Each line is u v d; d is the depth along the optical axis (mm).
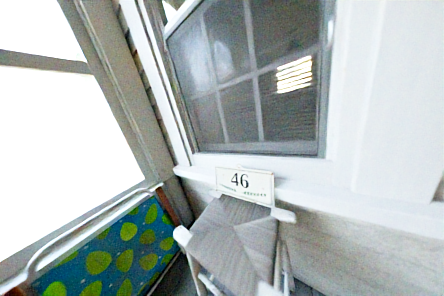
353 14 236
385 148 268
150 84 673
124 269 566
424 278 332
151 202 704
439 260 301
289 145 431
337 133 319
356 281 452
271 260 292
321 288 561
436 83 207
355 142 304
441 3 181
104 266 516
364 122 272
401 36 208
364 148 287
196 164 750
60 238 440
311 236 484
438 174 241
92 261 492
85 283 467
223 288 652
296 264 597
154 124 790
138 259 613
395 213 270
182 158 785
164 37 553
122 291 545
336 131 324
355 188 327
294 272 626
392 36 213
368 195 318
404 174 267
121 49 645
